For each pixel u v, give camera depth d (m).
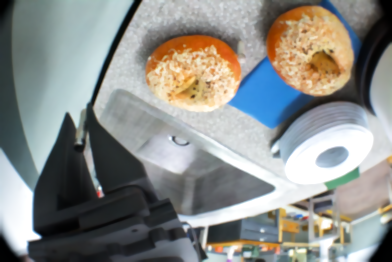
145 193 0.082
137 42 0.232
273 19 0.184
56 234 0.062
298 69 0.180
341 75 0.169
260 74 0.239
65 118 0.115
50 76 0.111
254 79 0.246
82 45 0.144
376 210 3.500
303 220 2.963
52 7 0.064
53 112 0.156
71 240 0.055
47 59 0.093
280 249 2.318
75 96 0.217
